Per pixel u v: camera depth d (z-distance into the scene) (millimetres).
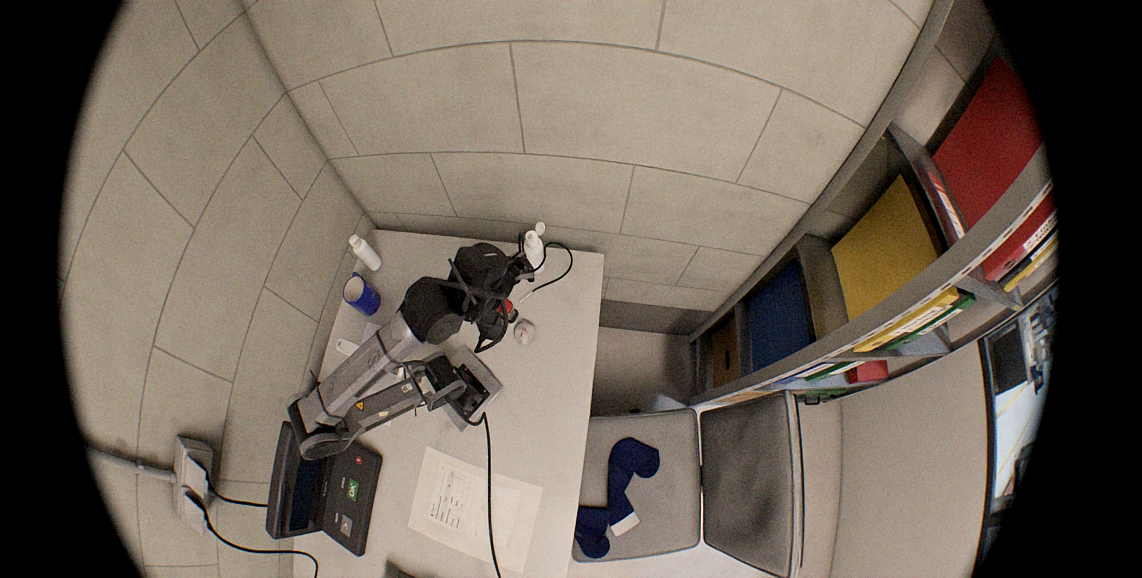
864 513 706
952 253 173
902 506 484
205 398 315
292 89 486
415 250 859
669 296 1125
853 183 481
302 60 424
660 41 390
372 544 486
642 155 602
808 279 601
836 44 272
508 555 502
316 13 340
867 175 444
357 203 887
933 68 169
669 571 946
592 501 771
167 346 227
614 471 799
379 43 423
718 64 394
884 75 257
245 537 307
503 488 575
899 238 374
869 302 468
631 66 440
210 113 285
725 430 691
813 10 250
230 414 383
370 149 673
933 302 266
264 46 364
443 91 524
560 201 771
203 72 230
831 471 1028
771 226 689
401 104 552
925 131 272
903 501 491
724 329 1218
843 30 246
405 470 586
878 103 305
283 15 318
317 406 308
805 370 694
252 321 487
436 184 774
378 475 561
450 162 698
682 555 978
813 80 346
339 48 419
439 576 467
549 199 771
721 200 659
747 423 598
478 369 690
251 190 454
